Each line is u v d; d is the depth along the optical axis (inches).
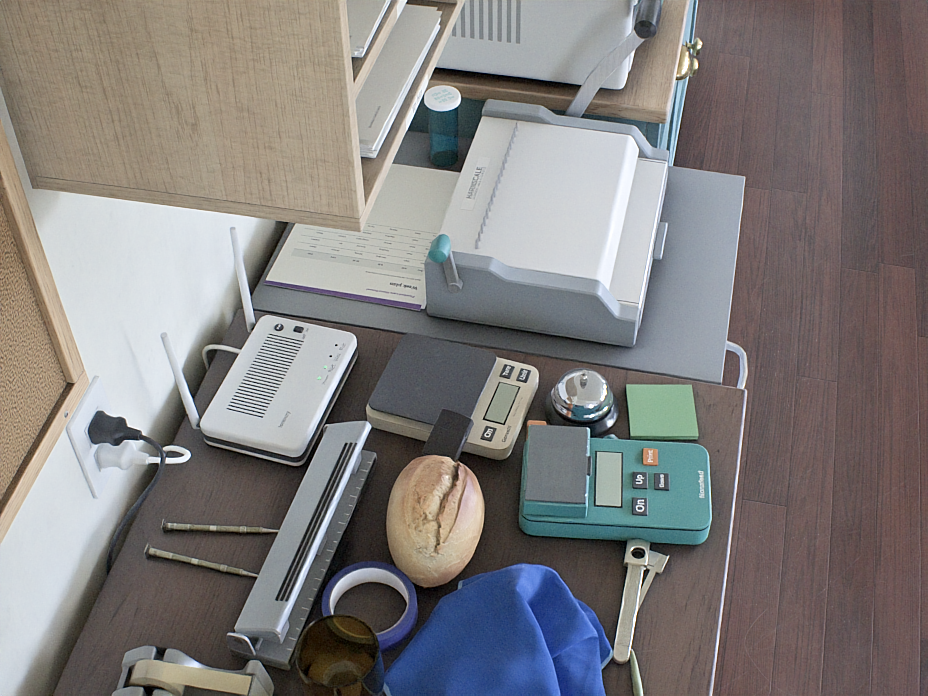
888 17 131.28
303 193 37.97
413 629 47.65
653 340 59.14
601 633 47.14
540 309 58.15
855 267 103.66
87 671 46.46
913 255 104.65
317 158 36.78
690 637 47.24
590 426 53.84
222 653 47.03
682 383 56.19
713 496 51.83
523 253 58.52
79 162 39.17
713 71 123.76
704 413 54.96
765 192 110.52
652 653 46.80
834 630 79.85
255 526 51.13
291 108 35.58
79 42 35.46
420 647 46.56
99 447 48.34
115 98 36.79
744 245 105.66
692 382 56.22
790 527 85.60
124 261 48.57
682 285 61.70
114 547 49.10
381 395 54.30
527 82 68.49
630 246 60.80
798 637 79.59
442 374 55.09
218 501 52.02
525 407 54.30
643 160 65.45
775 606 81.26
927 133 116.67
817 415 92.54
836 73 123.61
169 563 49.89
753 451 90.30
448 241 55.51
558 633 46.59
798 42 127.56
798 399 93.66
